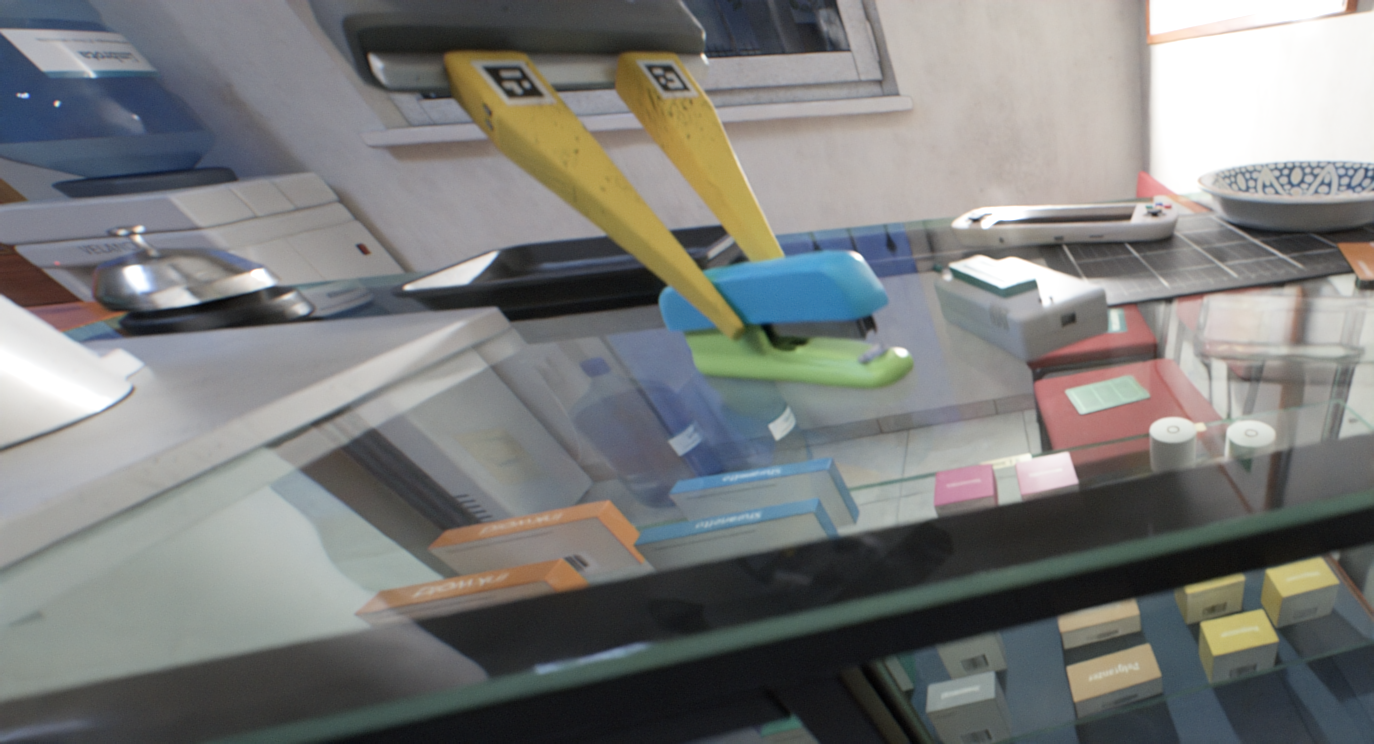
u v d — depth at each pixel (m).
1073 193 1.718
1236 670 0.774
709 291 0.238
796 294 0.234
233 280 0.389
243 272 0.395
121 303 0.363
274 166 1.254
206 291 0.380
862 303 0.234
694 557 0.527
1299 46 0.827
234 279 0.390
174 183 1.075
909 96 1.441
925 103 1.486
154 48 1.113
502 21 0.198
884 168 1.553
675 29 0.240
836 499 0.614
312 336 0.315
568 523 0.553
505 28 0.199
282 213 1.184
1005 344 0.278
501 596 0.487
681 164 0.249
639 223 0.222
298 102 1.205
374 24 0.176
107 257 1.048
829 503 0.615
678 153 0.246
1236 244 0.420
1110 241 0.436
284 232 1.176
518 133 0.200
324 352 0.293
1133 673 0.758
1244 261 0.384
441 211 1.372
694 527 0.519
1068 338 0.280
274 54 1.157
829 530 0.557
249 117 1.200
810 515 0.532
